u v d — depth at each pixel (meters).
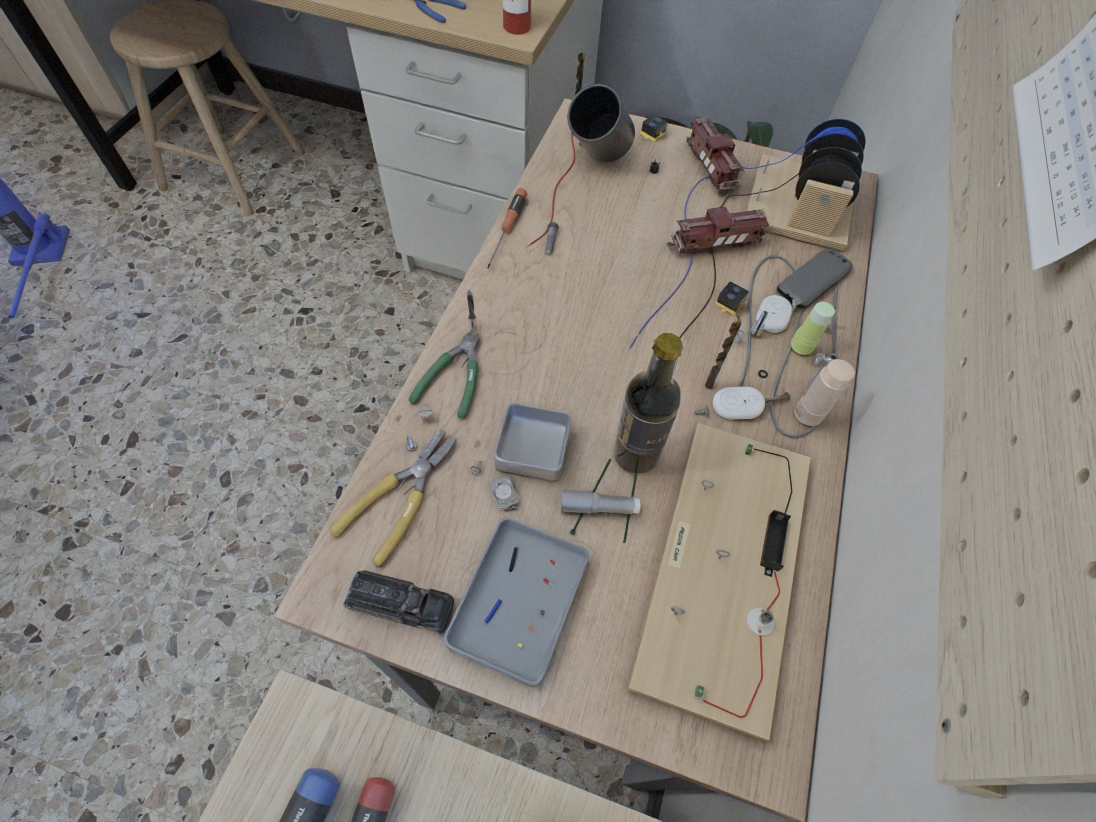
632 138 0.957
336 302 1.799
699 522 0.670
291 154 2.117
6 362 1.656
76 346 1.690
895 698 0.473
